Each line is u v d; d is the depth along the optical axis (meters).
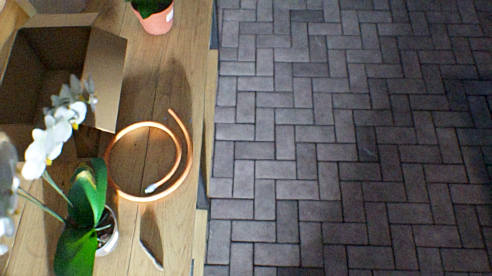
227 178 2.041
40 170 0.641
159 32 1.303
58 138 0.617
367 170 2.052
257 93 2.285
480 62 2.368
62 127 0.618
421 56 2.395
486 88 2.280
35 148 0.606
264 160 2.087
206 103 2.042
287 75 2.342
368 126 2.179
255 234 1.904
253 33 2.499
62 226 1.014
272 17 2.560
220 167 2.071
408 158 2.081
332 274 1.814
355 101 2.251
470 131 2.150
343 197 1.985
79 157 1.099
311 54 2.413
